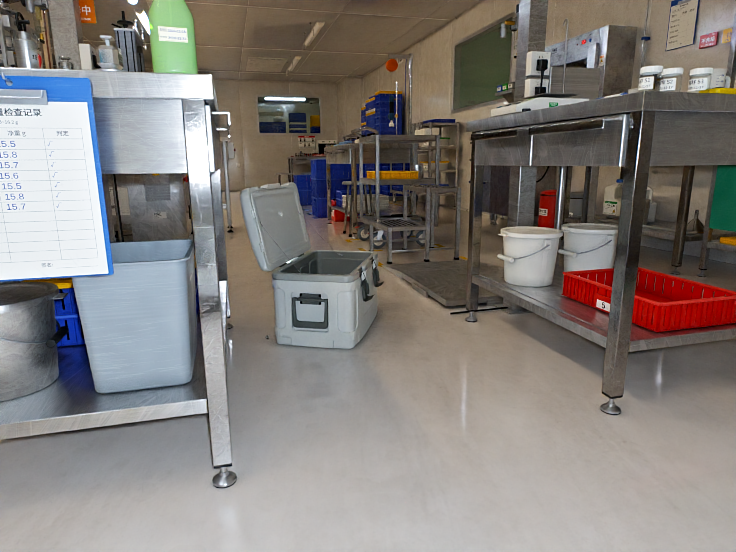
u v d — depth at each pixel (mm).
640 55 3706
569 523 910
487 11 5771
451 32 6701
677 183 3473
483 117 6022
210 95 846
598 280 1703
